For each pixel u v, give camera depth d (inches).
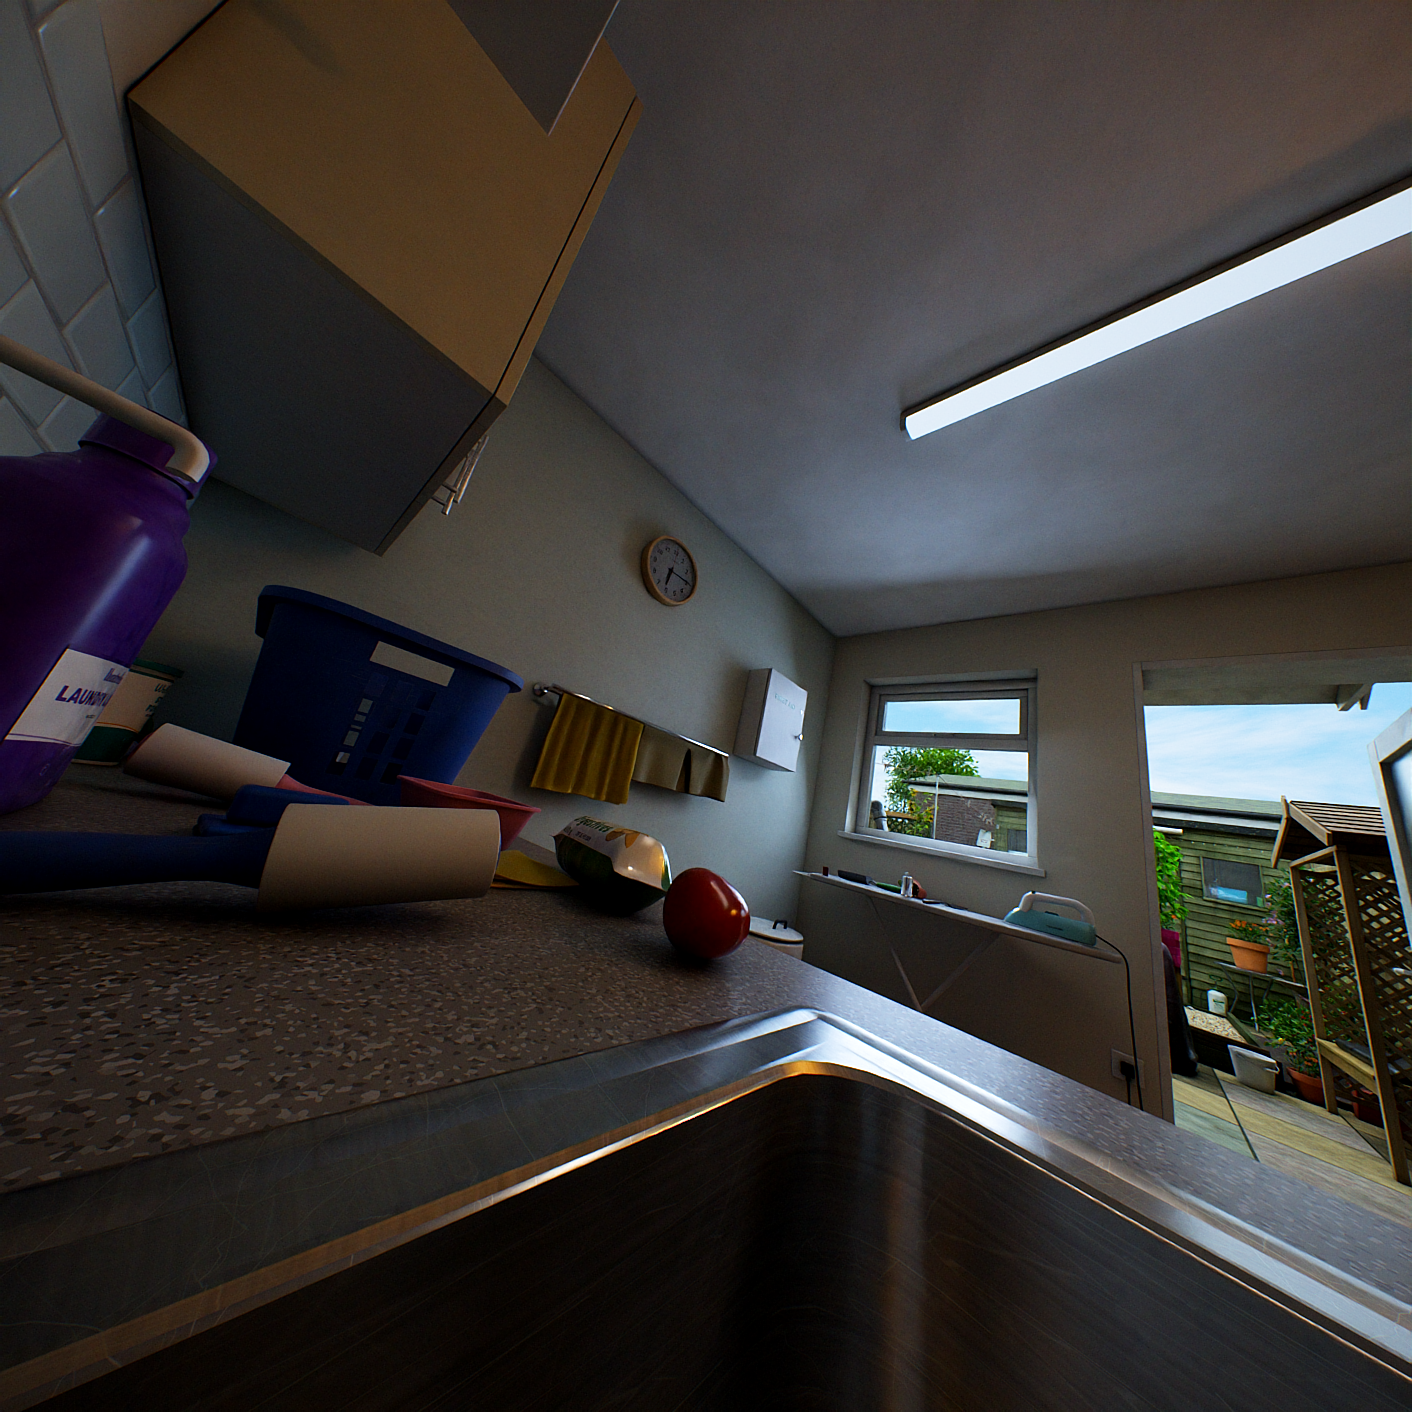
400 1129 4.23
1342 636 62.89
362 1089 4.79
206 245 18.37
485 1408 3.68
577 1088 5.45
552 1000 7.77
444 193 21.15
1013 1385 5.55
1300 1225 6.20
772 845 95.30
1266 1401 4.55
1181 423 50.90
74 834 7.29
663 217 43.43
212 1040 5.00
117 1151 3.57
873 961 87.32
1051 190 36.36
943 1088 7.61
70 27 11.57
